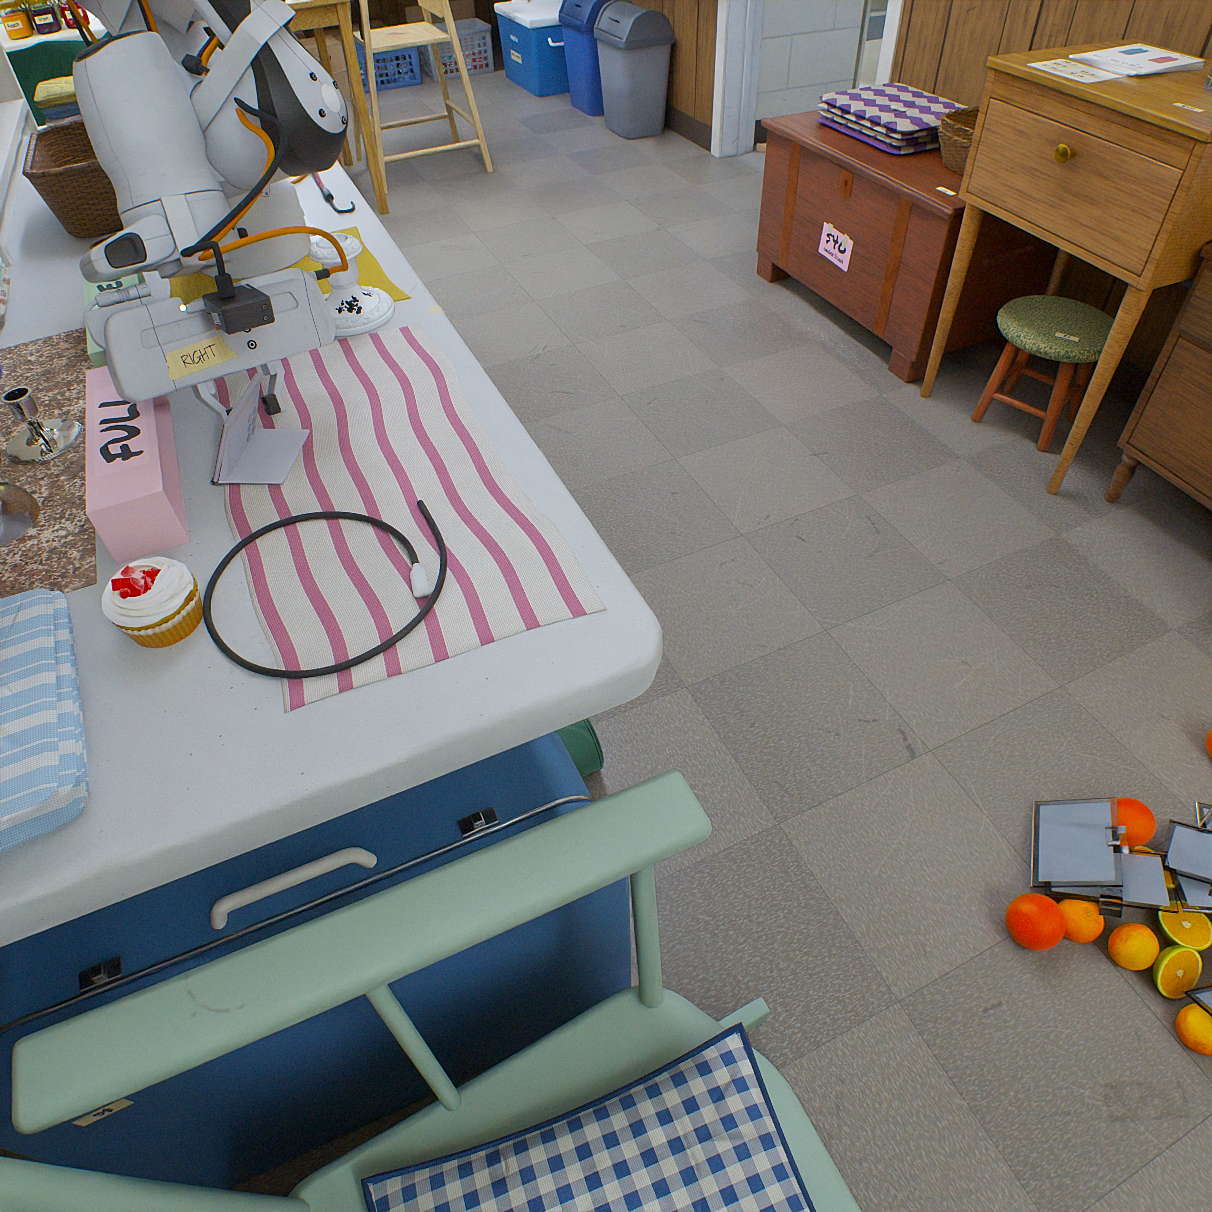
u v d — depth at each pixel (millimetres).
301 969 520
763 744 1399
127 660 595
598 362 2266
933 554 1703
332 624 612
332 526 690
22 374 890
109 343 659
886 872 1233
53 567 666
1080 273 2063
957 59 2167
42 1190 427
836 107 2153
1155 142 1328
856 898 1207
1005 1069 1038
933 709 1435
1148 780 1320
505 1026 981
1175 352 1524
